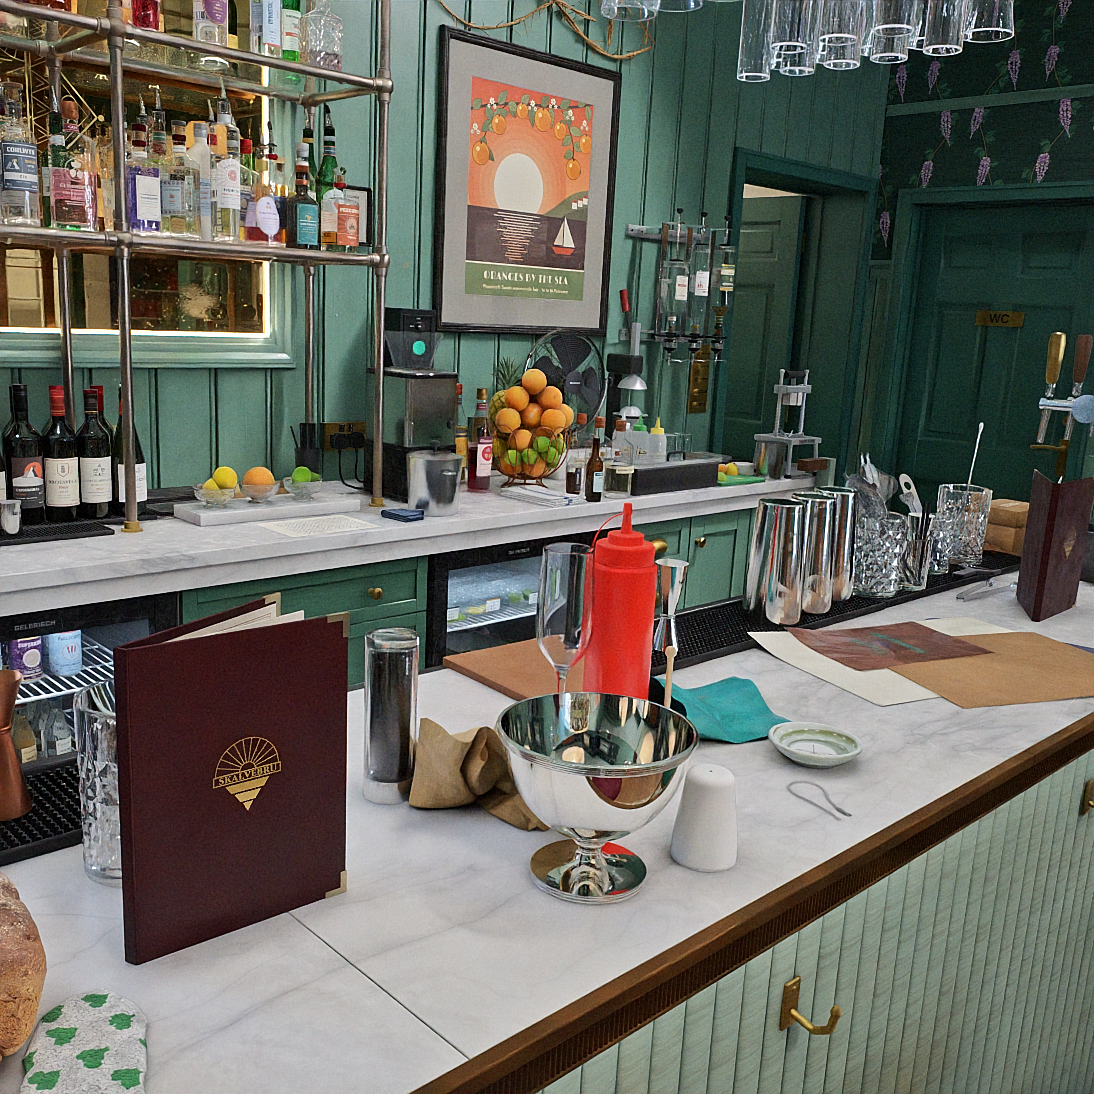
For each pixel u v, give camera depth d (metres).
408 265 3.399
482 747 0.941
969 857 1.285
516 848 0.923
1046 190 4.554
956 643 1.572
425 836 0.935
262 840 0.782
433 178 3.402
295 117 3.015
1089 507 1.803
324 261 3.014
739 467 3.914
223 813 0.757
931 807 1.041
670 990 0.776
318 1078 0.639
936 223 5.041
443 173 3.396
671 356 4.345
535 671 1.342
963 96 4.781
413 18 3.243
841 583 1.733
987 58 4.687
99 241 2.337
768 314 5.472
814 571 1.650
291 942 0.772
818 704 1.309
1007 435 4.922
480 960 0.762
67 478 2.499
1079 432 4.569
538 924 0.810
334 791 0.816
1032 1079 1.627
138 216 2.414
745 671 1.418
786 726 1.175
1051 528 1.702
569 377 3.650
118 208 2.352
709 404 4.571
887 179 5.081
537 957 0.769
